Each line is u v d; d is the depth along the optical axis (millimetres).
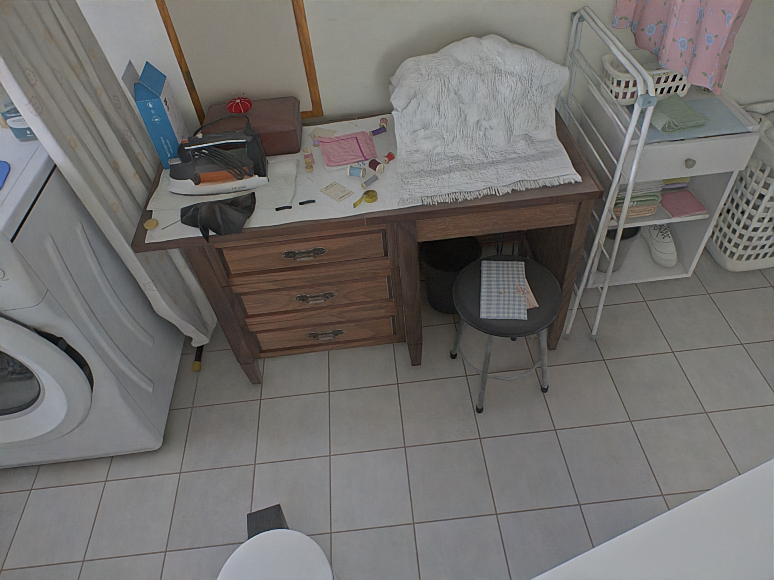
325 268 1639
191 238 1488
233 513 1729
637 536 647
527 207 1503
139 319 1834
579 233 1616
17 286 1280
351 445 1854
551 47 1837
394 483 1752
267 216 1521
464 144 1620
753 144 1700
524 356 2041
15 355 1403
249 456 1858
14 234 1267
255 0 1627
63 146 1381
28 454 1801
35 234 1336
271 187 1609
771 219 2426
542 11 1750
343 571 1586
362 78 1862
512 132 1629
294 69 1785
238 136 1533
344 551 1624
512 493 1699
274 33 1699
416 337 1912
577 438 1804
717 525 648
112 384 1623
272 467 1824
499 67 1529
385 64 1833
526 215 1568
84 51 1538
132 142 1757
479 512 1668
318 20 1715
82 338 1486
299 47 1736
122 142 1697
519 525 1633
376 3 1693
